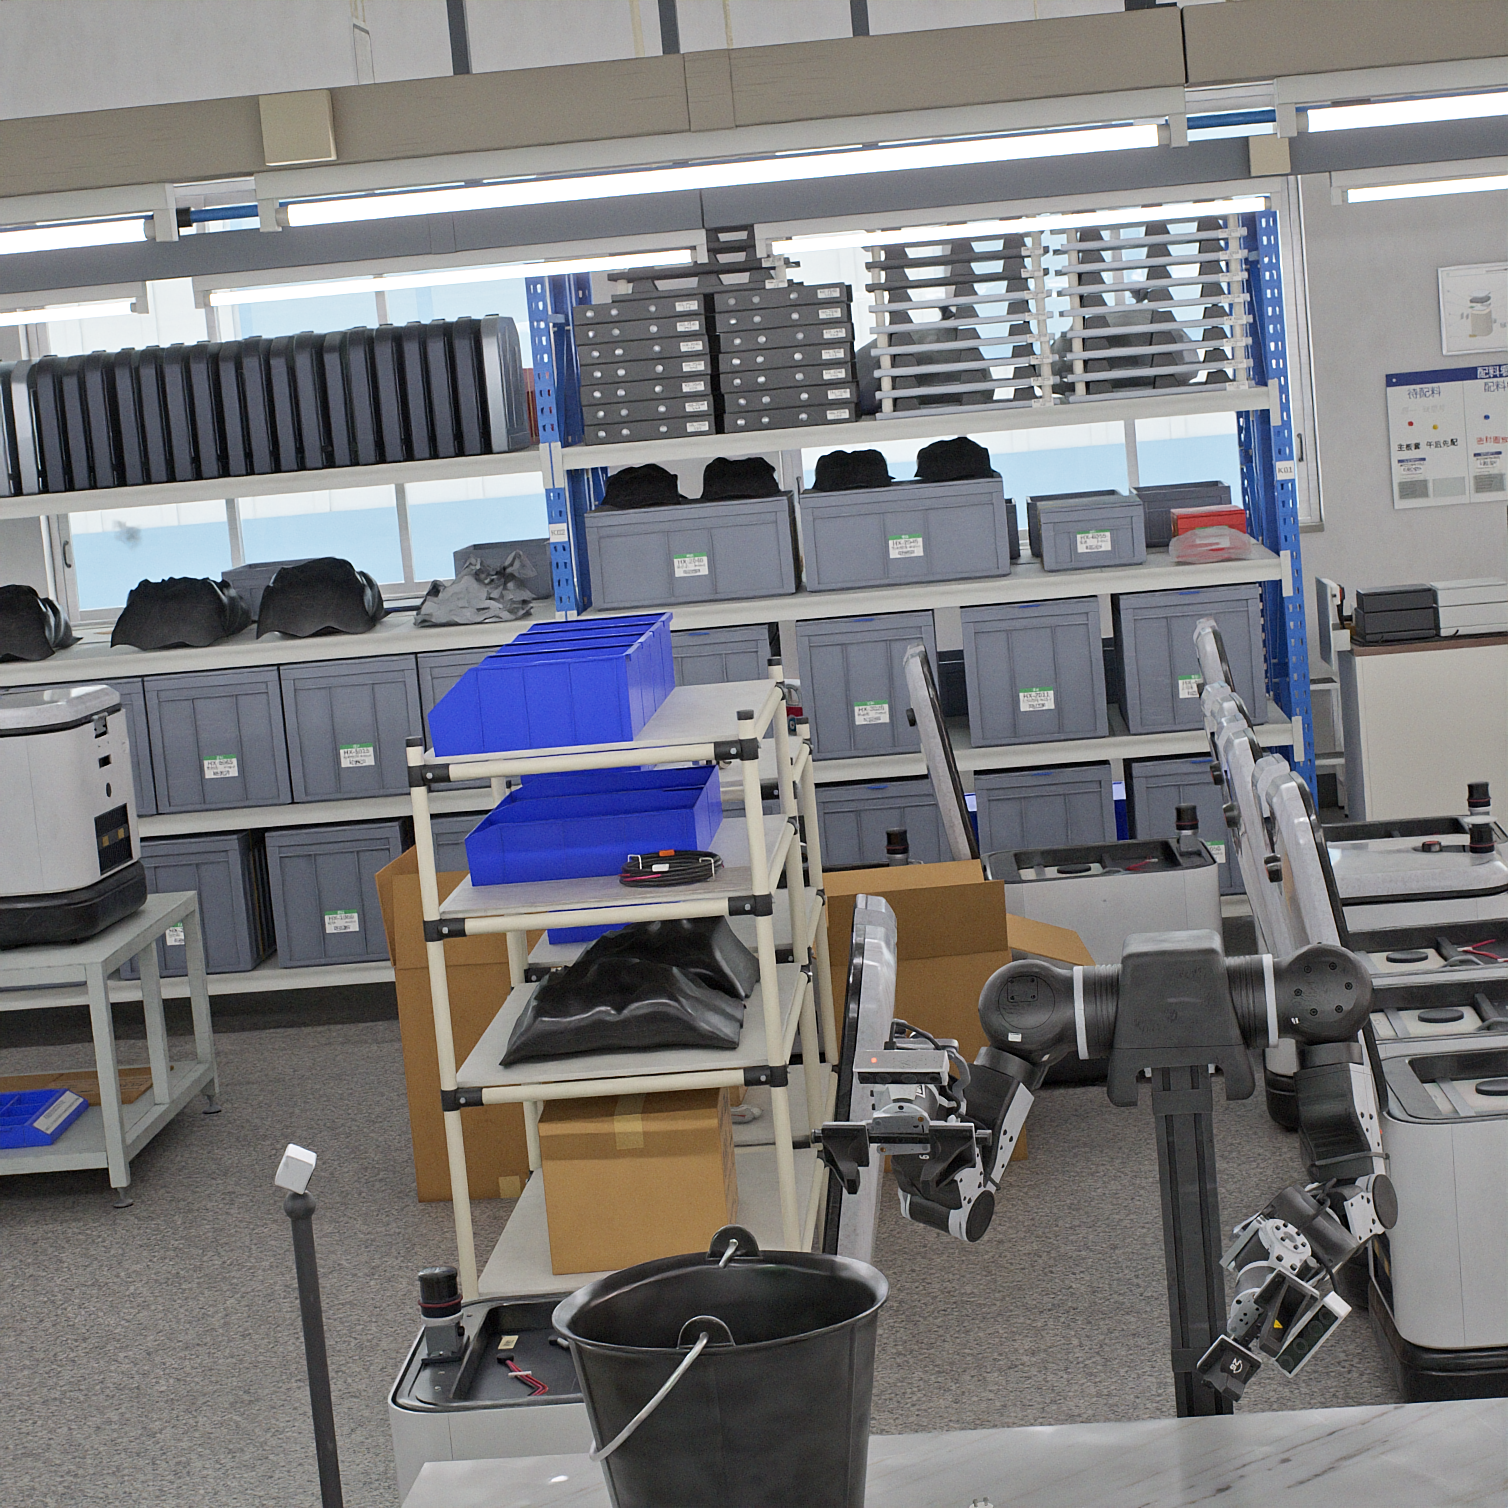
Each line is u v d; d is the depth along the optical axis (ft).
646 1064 18.880
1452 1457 10.438
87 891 26.463
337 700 31.716
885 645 31.403
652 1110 19.167
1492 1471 10.282
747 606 31.402
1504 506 40.090
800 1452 9.546
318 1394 9.290
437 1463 11.264
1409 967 22.834
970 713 31.410
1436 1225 17.963
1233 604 31.159
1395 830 28.265
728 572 31.843
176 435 31.641
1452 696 30.889
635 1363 9.483
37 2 40.357
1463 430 39.963
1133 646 31.238
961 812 26.770
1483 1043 19.862
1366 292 39.861
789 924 22.650
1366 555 40.265
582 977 19.398
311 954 32.079
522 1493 10.887
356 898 31.987
